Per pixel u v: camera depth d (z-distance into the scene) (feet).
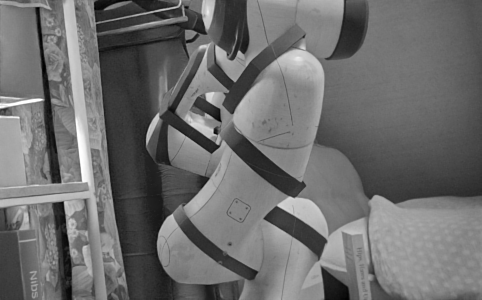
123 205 6.852
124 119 6.905
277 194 3.910
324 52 3.896
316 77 3.701
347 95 9.990
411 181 10.739
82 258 5.807
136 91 6.876
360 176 10.874
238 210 3.943
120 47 6.839
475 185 10.545
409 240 6.617
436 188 10.728
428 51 9.305
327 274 7.626
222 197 3.976
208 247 3.981
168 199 6.700
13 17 5.009
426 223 6.773
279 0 3.772
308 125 3.767
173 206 6.689
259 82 3.721
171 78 6.769
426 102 9.805
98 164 6.191
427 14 8.979
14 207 5.638
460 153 10.233
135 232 6.831
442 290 6.148
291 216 4.165
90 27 6.543
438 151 10.288
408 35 9.217
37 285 3.266
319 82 3.718
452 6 8.845
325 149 9.615
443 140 10.149
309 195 8.315
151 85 6.814
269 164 3.816
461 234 6.488
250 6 3.769
